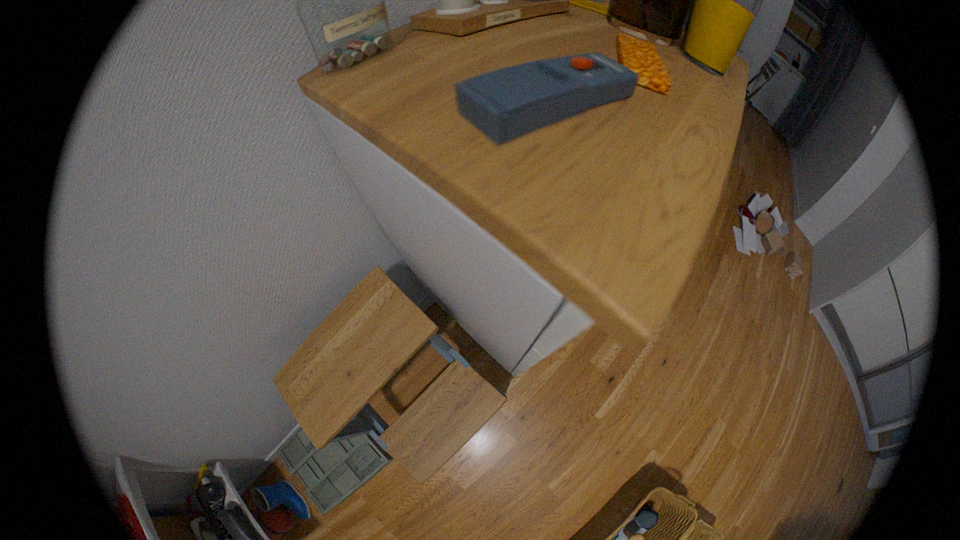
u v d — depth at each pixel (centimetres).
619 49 18.5
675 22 18.8
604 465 74.0
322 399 43.2
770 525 42.0
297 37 18.0
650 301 10.0
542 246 11.2
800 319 86.7
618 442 77.0
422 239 28.6
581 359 89.6
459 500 71.1
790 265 93.9
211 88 13.7
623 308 10.0
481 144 13.7
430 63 18.5
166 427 23.2
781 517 41.4
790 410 68.8
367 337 48.2
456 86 12.9
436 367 90.1
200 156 17.6
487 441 79.7
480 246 16.4
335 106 17.5
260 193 28.4
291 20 15.6
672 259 10.7
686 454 71.7
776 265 100.5
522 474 74.7
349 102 16.7
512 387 86.9
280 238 35.8
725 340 88.0
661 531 52.9
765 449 64.3
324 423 41.3
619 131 14.2
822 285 81.9
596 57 14.7
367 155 20.9
